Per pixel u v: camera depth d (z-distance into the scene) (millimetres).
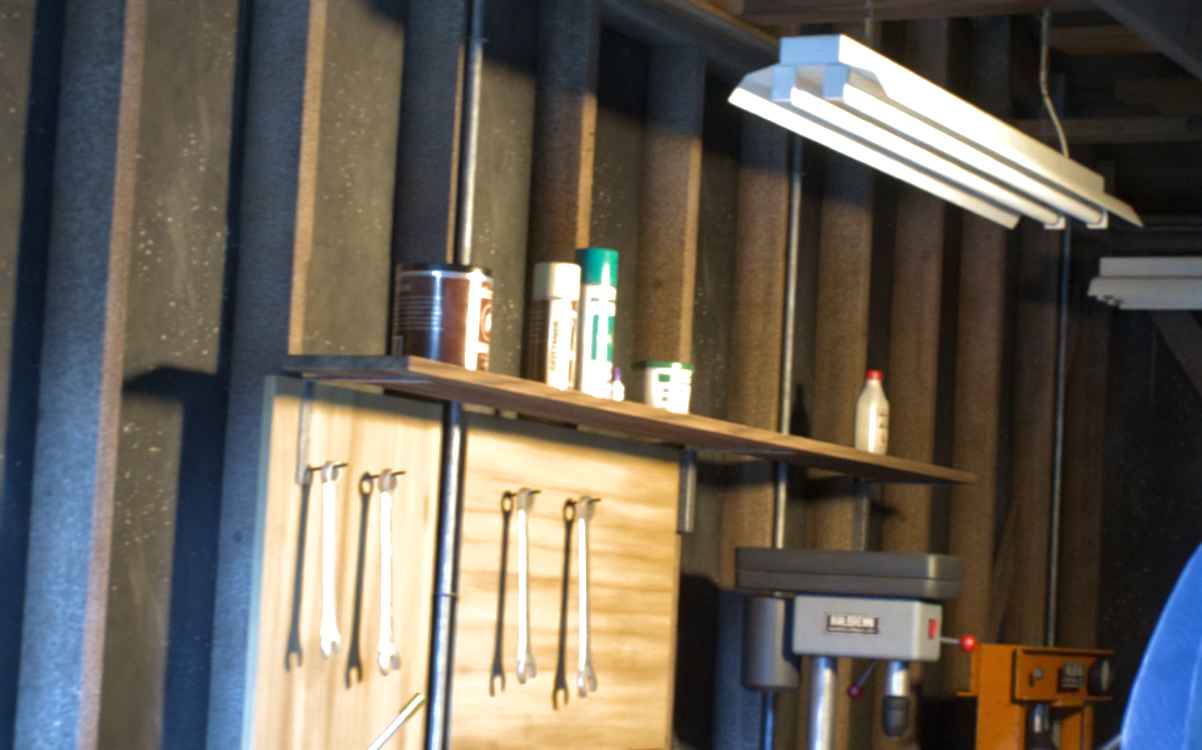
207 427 3856
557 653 4523
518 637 4409
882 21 6039
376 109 4235
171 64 3774
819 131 4319
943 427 6387
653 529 4827
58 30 3563
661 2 4879
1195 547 7204
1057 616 7126
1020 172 4656
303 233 3895
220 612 3871
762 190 5372
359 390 3992
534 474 4450
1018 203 4887
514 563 4395
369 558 4018
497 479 4345
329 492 3863
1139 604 7250
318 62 3924
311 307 4079
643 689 4799
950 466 6432
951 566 4901
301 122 3893
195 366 3829
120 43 3535
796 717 5661
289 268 3879
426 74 4289
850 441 5679
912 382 6069
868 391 5347
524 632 4328
